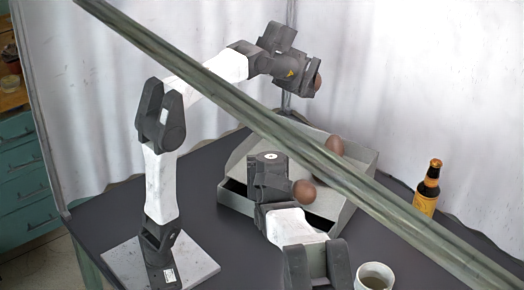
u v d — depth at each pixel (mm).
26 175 2118
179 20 1410
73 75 1273
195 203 1502
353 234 1436
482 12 1196
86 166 1439
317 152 510
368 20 1471
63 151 1376
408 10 1352
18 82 1913
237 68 1145
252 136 1555
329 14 1560
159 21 1379
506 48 1180
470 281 407
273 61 1202
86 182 1469
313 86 1371
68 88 1287
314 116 1793
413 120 1484
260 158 1040
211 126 1699
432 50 1345
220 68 1119
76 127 1359
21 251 2417
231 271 1324
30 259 2384
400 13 1380
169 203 1200
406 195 1563
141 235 1271
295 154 519
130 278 1268
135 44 682
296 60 1311
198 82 609
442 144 1441
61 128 1335
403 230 447
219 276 1310
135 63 1382
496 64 1213
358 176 481
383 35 1449
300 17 1661
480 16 1203
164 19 1385
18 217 2191
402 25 1386
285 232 875
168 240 1233
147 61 1414
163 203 1186
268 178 1011
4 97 1880
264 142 1609
